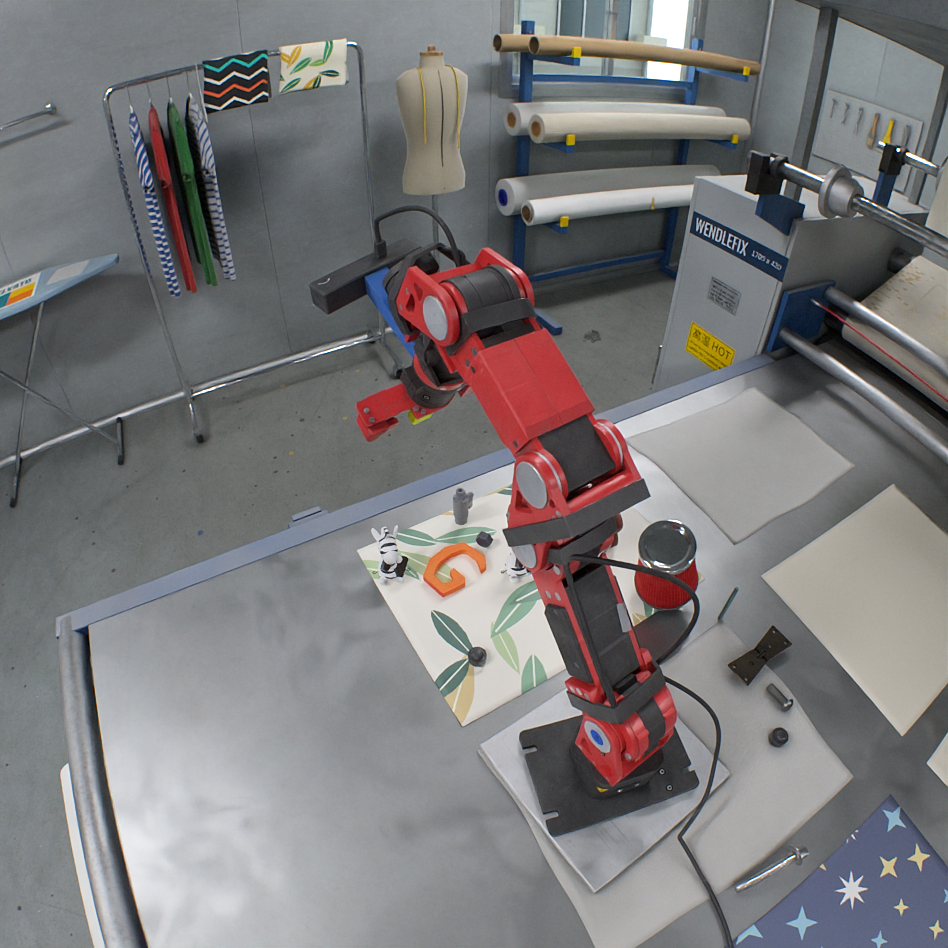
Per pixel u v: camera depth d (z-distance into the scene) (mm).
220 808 551
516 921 478
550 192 2752
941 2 534
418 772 600
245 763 594
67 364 2279
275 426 2530
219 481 2272
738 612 753
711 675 683
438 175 2341
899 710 619
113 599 750
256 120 2087
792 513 888
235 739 615
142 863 489
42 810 1243
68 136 1704
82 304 2163
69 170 1791
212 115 1977
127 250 2141
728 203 1186
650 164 3253
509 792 583
